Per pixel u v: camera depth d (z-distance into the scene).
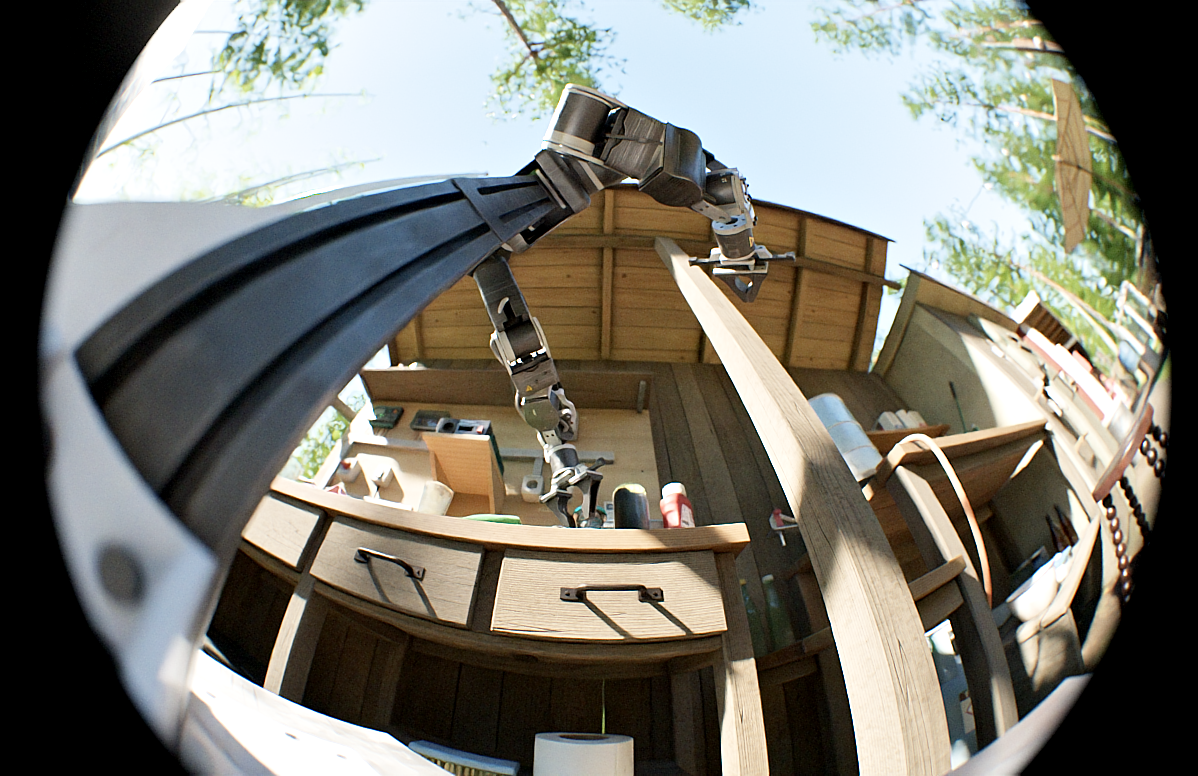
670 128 0.307
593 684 0.595
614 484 1.099
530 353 0.537
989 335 1.130
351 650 0.539
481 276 0.518
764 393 0.471
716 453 1.270
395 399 1.405
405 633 0.557
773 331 1.840
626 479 1.117
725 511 1.043
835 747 0.293
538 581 0.394
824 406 0.924
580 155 0.291
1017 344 0.964
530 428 1.314
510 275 0.527
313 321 0.068
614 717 0.519
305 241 0.075
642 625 0.346
